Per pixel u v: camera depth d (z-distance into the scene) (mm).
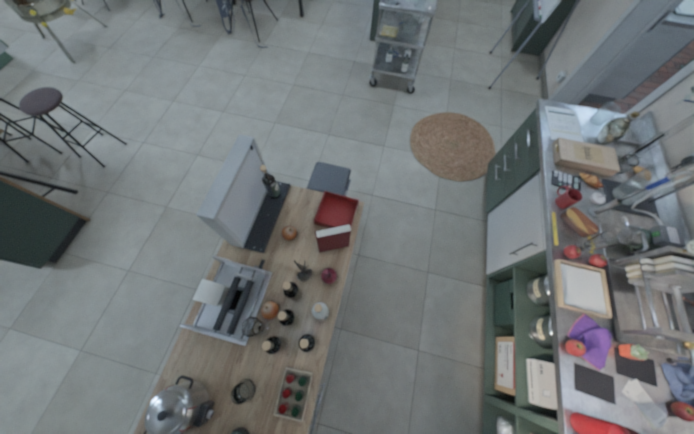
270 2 3903
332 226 1443
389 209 2537
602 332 1240
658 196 1537
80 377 1918
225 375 1178
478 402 1909
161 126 2894
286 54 3432
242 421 1111
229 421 1110
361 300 2184
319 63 3375
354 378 1954
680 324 1311
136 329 2057
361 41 3578
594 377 1202
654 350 1260
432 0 2508
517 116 3073
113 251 2307
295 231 1406
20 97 3022
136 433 1087
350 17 3794
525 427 1465
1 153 2702
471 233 2453
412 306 2173
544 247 1584
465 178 2694
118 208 2478
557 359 1247
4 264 2240
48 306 2111
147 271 2243
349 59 3419
